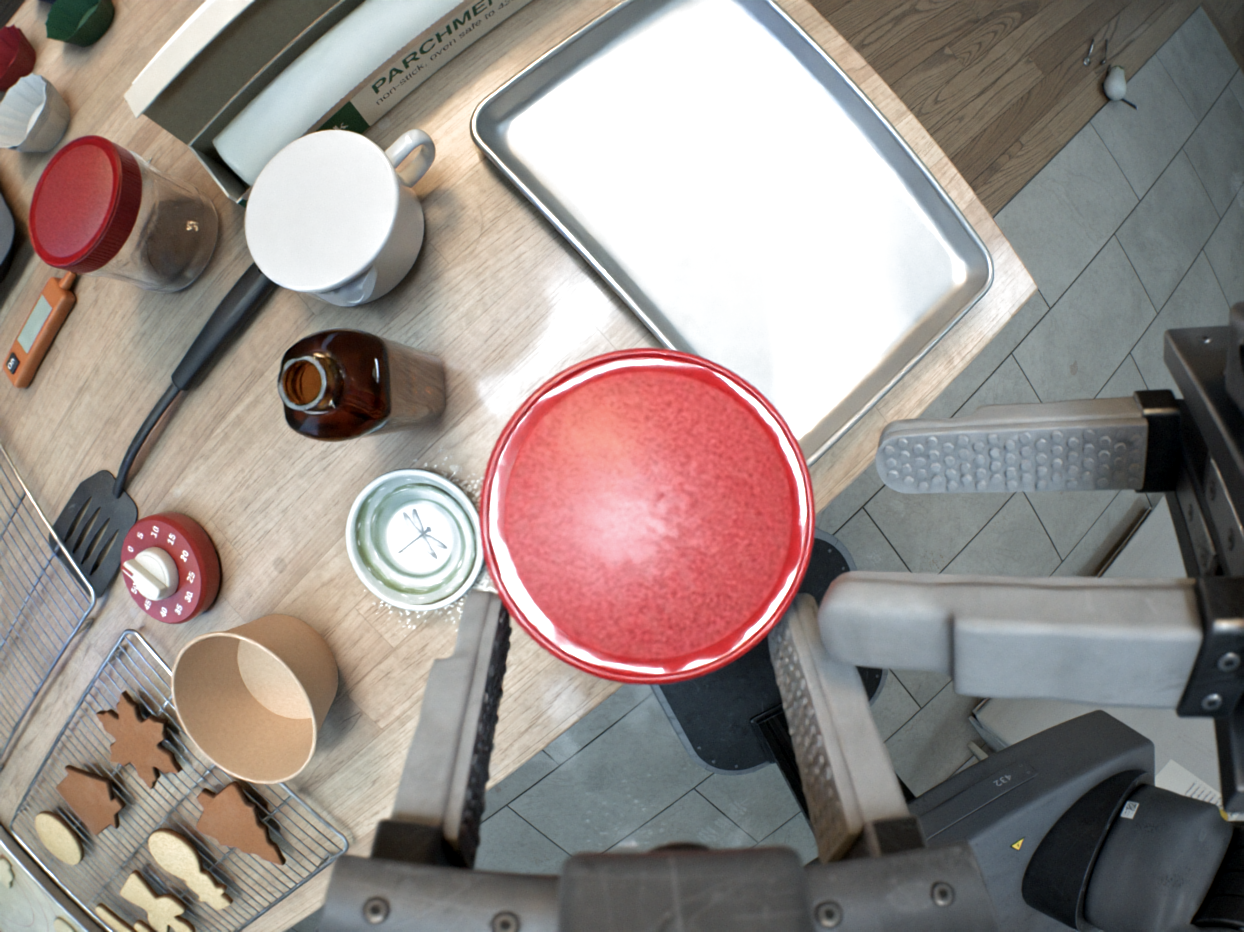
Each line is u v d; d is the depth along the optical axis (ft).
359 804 1.355
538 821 4.621
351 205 0.963
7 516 1.200
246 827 1.256
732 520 0.464
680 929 0.185
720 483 0.467
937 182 1.166
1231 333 0.254
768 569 0.460
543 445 0.466
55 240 0.794
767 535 0.463
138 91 0.750
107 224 0.800
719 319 1.256
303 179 0.950
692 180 1.215
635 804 4.647
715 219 1.229
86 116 1.083
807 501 0.466
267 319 1.199
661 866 0.209
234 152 0.965
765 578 0.459
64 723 1.283
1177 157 4.228
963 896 0.240
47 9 1.007
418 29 0.997
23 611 1.235
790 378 1.280
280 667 1.276
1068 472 0.415
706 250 1.236
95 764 1.304
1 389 1.157
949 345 1.296
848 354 1.281
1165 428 0.355
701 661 0.451
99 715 1.197
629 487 0.464
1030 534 4.573
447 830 0.319
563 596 0.454
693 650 0.452
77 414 1.187
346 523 1.266
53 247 0.795
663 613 0.454
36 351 1.114
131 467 1.215
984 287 1.204
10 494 1.194
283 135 0.994
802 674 0.441
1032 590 0.291
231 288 1.142
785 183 1.226
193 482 1.231
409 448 1.255
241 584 1.268
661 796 4.651
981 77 4.054
